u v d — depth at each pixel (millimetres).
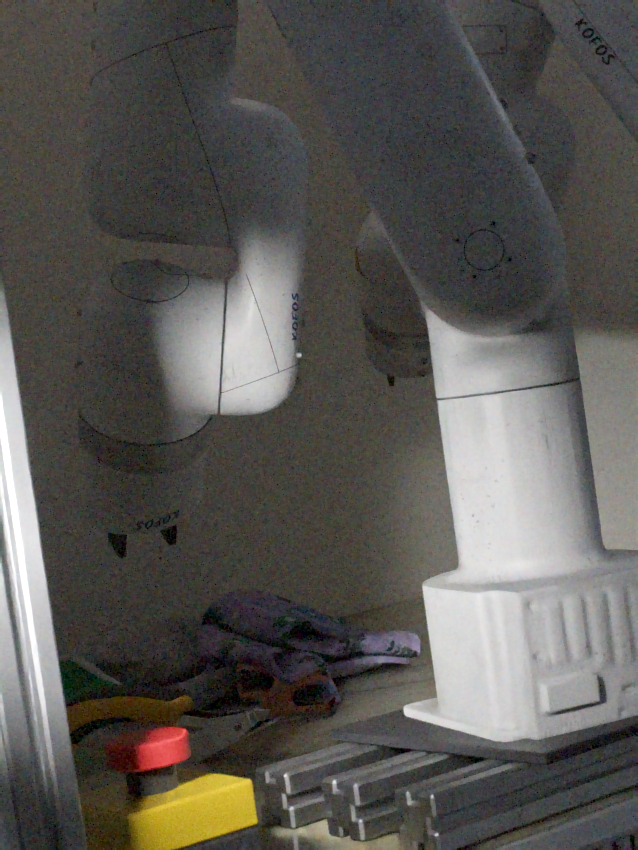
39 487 1618
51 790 758
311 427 1796
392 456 1852
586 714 958
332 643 1440
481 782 906
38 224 1633
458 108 897
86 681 1407
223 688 1390
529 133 1259
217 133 1014
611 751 960
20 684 751
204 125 1014
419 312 1315
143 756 855
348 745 1033
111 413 1039
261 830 995
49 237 1639
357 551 1819
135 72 1010
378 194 910
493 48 1258
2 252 1611
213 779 879
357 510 1822
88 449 1068
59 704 760
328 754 1023
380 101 898
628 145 1783
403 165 900
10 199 1619
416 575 1861
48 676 758
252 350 1021
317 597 1787
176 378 1023
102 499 1085
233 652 1376
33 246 1629
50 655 759
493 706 966
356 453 1826
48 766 758
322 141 1825
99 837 852
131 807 844
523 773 923
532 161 910
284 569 1767
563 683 949
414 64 896
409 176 900
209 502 1721
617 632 965
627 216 1796
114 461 1058
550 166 1265
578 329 1869
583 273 1854
